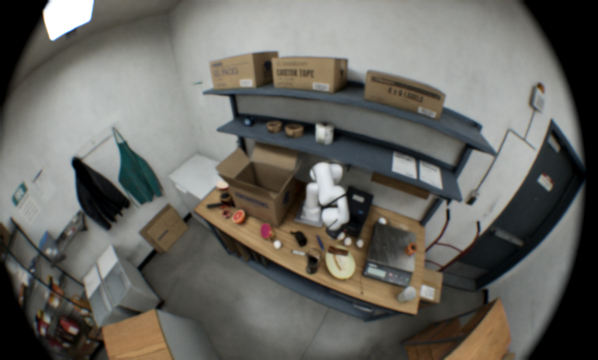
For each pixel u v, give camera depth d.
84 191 0.824
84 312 0.500
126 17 0.543
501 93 0.319
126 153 1.236
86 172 0.839
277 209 1.074
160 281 1.582
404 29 0.492
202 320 1.308
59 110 0.425
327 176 0.771
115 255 1.106
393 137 0.904
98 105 0.820
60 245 0.514
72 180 0.728
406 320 1.155
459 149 0.676
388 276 0.815
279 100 1.155
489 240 0.851
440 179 0.698
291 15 0.706
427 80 0.595
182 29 1.040
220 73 0.856
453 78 0.493
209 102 1.521
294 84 0.736
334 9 0.589
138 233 1.588
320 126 0.918
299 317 1.384
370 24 0.566
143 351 0.482
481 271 1.036
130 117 1.199
